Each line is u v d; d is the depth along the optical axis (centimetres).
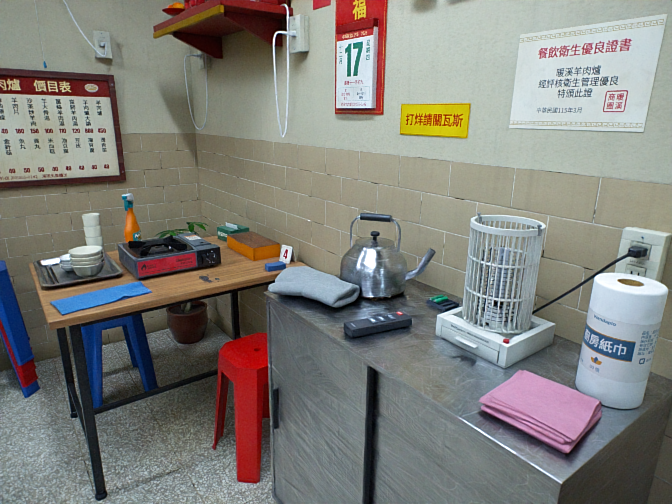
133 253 179.4
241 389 170.1
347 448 114.1
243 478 176.5
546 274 112.1
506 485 78.3
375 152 154.2
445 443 88.5
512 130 113.2
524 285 97.8
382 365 97.1
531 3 104.6
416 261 147.0
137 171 266.6
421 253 144.6
